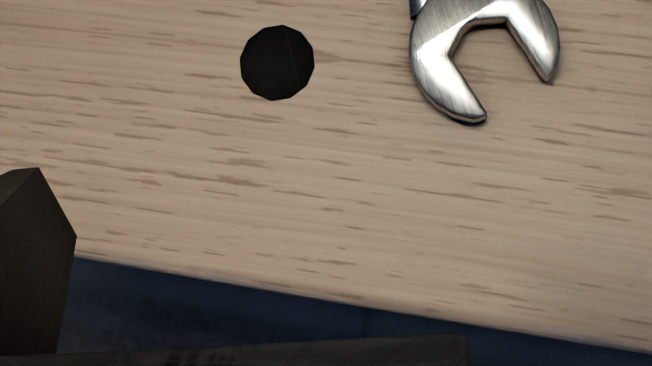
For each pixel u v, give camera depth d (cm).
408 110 22.7
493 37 22.4
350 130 22.9
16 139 24.9
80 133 24.5
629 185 21.4
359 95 23.0
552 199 21.7
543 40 21.5
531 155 21.9
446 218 22.2
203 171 23.6
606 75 21.7
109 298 119.0
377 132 22.8
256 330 114.4
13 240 12.3
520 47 22.1
